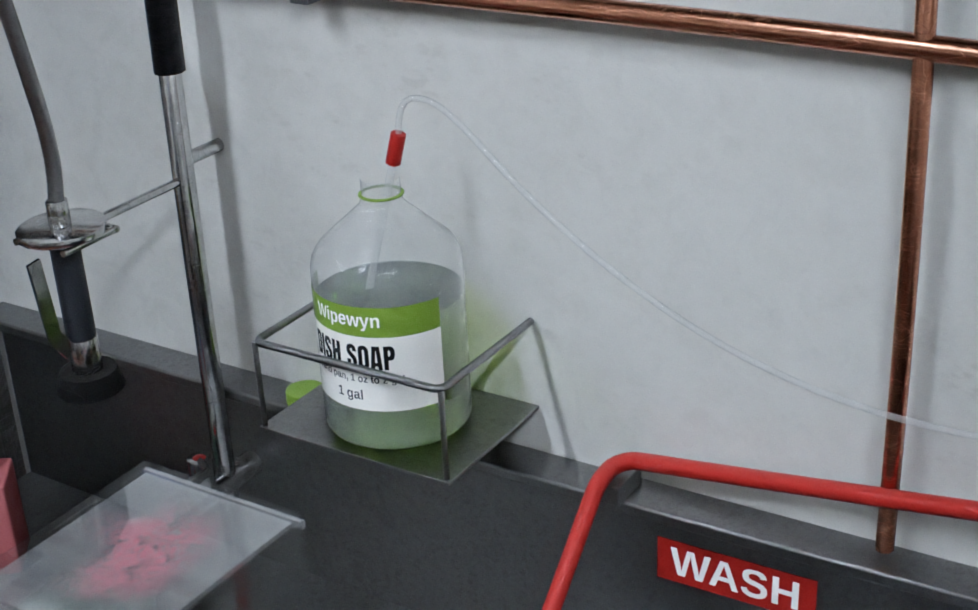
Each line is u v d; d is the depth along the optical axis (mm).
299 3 1419
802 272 1298
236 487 1732
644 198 1356
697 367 1397
